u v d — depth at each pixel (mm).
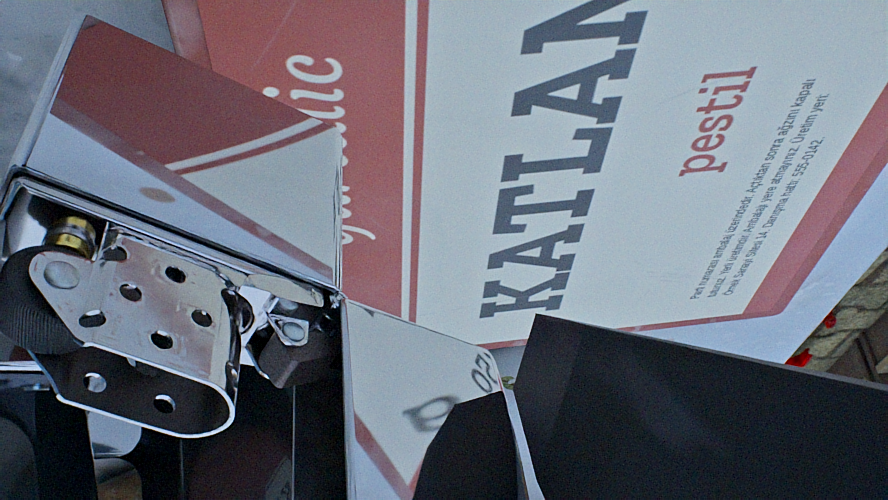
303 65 188
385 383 111
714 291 295
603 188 239
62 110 114
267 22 177
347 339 113
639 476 93
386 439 105
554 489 107
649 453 92
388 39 185
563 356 109
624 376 97
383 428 106
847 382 71
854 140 237
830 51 207
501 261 261
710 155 233
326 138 140
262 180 125
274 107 139
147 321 102
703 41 199
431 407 113
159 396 107
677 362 90
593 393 102
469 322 289
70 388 102
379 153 214
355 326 115
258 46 182
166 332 102
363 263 252
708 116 220
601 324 303
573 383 106
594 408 101
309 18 178
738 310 308
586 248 262
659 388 92
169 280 107
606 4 186
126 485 458
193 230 112
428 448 108
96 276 103
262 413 315
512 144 219
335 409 122
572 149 223
